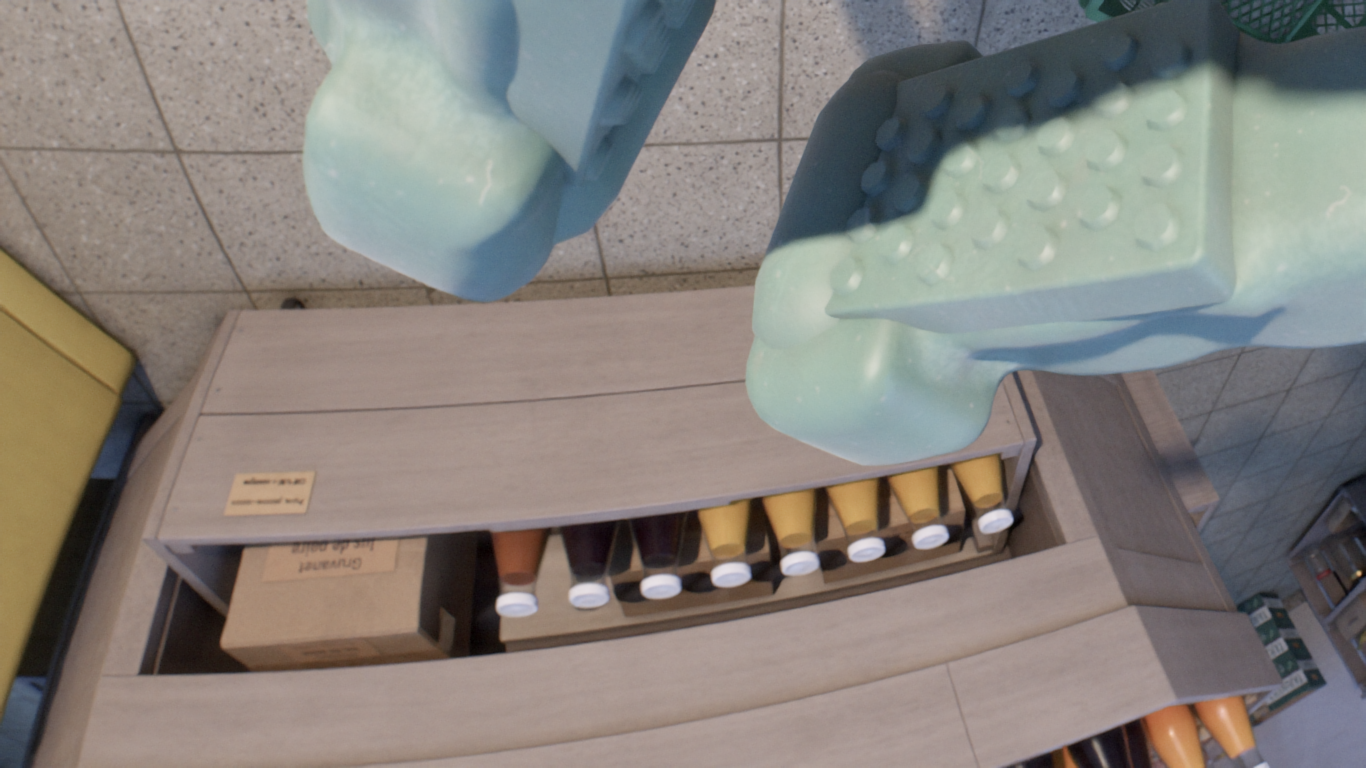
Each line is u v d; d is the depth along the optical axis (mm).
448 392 895
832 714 814
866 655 901
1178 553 1360
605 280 1201
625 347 1068
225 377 750
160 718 468
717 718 763
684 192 1188
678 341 1111
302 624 646
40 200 666
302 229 902
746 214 1264
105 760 400
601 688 745
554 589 1015
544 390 960
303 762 522
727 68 1117
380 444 794
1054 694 918
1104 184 51
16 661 442
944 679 896
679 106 1111
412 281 1030
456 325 980
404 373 886
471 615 858
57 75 632
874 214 58
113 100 686
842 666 878
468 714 653
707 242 1257
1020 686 916
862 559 1028
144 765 422
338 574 713
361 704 603
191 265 828
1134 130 53
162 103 725
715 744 736
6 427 565
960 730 845
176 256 811
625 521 1007
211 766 464
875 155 63
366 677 629
